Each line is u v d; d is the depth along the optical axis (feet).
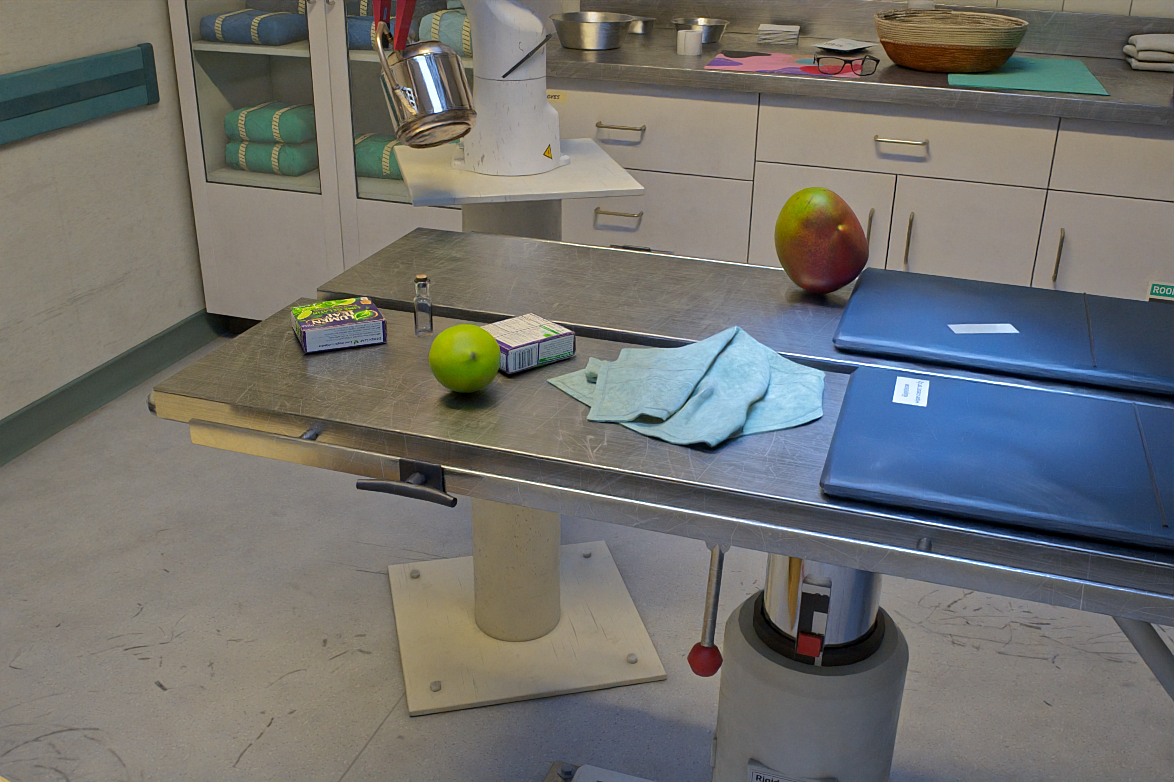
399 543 7.870
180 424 9.454
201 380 3.654
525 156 5.687
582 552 7.686
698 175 8.273
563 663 6.654
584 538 7.971
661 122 8.173
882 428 3.262
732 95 7.937
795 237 4.276
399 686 6.505
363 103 9.512
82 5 8.909
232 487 8.524
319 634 6.927
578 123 8.372
